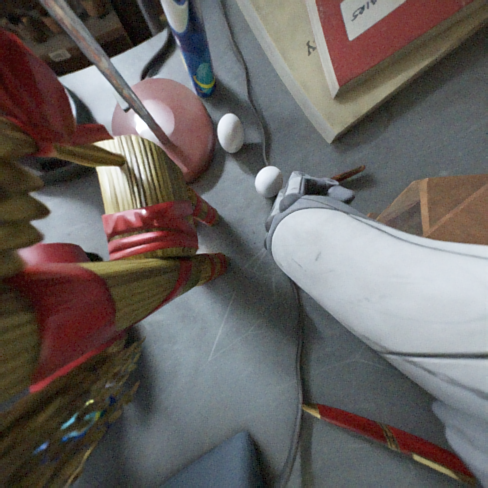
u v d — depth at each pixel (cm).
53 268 5.3
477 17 20.8
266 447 18.6
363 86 21.3
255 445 18.7
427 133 21.3
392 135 21.7
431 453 16.5
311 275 8.3
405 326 5.9
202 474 17.0
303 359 19.1
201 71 23.0
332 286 7.5
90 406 6.9
